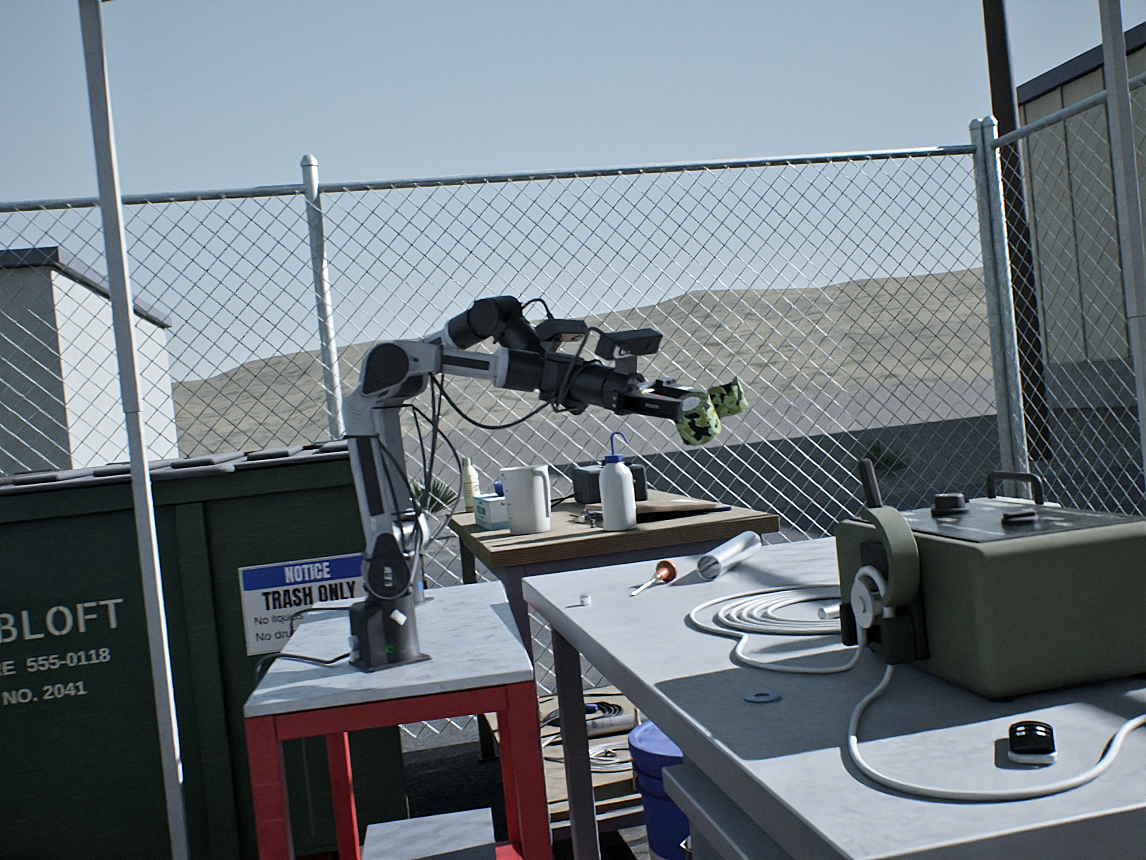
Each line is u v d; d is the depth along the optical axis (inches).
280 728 54.53
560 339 70.08
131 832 97.85
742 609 57.57
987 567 36.43
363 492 59.78
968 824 27.76
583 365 61.57
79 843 97.01
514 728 55.81
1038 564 36.79
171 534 98.58
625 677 48.04
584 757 75.36
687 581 68.07
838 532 46.40
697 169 149.95
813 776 32.25
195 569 98.15
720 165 150.28
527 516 102.56
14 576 96.03
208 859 99.13
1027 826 27.34
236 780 99.62
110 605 97.55
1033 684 36.77
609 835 107.12
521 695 55.84
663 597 63.47
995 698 37.47
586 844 75.37
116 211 91.14
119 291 91.17
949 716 36.51
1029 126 147.63
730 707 40.12
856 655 42.74
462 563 134.00
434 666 58.59
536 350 70.47
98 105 90.89
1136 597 37.51
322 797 101.10
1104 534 37.41
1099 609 37.23
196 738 98.95
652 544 95.89
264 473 99.03
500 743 84.99
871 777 31.38
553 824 95.47
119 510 96.76
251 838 99.86
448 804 120.29
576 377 61.60
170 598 98.55
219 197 137.58
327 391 139.90
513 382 62.02
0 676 95.78
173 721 92.12
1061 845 27.47
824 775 32.24
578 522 108.85
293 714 54.60
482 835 76.63
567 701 75.14
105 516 97.50
